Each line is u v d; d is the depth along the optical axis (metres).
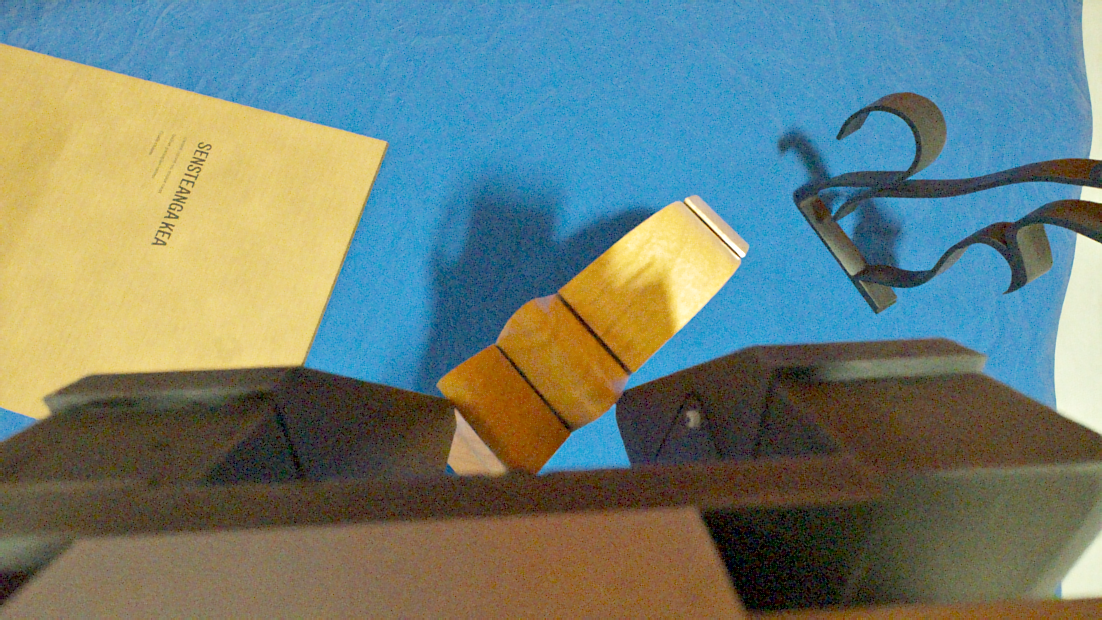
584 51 0.357
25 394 0.308
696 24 0.360
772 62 0.351
